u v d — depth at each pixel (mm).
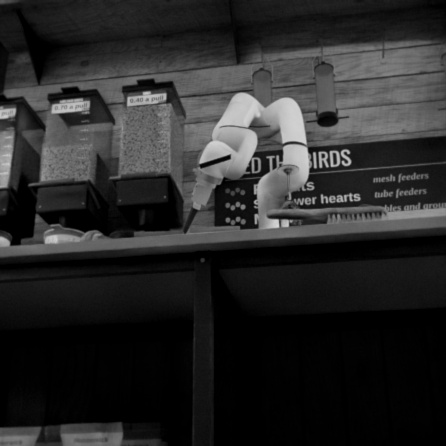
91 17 2662
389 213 1719
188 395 2208
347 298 2016
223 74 2645
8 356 2357
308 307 2096
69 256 1679
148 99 2273
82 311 2112
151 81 2275
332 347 2197
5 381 2323
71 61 2786
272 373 2194
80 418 2233
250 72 2630
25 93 2759
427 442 2044
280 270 1787
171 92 2330
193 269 1654
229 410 2169
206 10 2632
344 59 2586
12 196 2201
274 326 2173
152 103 2264
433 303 2071
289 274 1816
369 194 2348
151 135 2223
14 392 2302
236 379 2119
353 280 1866
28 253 1675
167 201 2116
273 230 1598
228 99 2599
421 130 2422
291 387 2168
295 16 2668
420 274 1827
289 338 2230
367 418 2096
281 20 2689
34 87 2764
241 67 2645
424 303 2070
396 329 2188
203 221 2415
